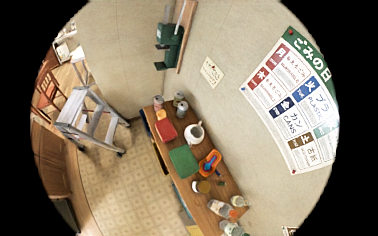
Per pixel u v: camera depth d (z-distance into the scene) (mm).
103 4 274
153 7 447
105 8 305
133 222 851
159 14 509
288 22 131
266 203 382
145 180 1135
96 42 458
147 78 981
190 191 502
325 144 142
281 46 191
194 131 677
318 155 165
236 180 569
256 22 214
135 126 1435
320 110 149
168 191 1137
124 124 1284
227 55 375
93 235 576
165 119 603
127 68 774
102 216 769
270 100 291
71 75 1549
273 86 266
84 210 713
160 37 501
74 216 588
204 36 430
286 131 265
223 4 262
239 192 549
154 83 1086
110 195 932
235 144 505
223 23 315
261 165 389
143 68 858
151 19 520
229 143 543
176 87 901
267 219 373
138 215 911
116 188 994
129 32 532
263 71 277
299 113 213
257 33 234
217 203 419
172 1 450
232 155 547
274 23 169
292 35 144
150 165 1238
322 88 128
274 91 269
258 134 372
